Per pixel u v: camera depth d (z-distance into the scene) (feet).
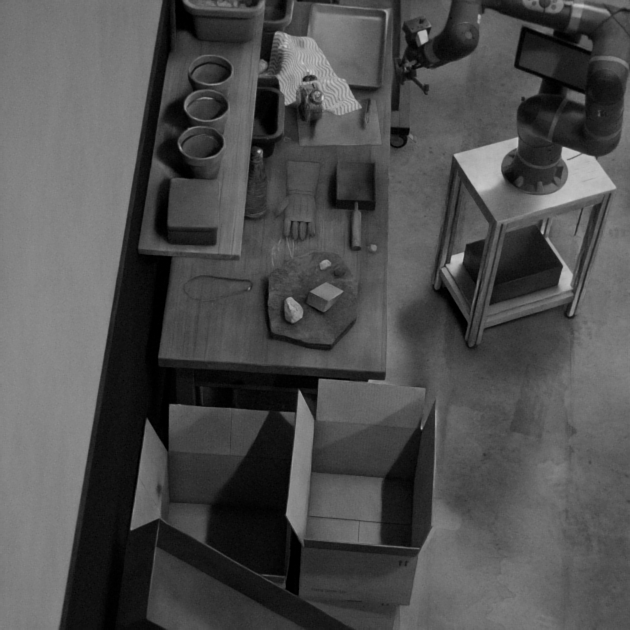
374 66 15.448
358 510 13.665
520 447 15.760
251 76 13.263
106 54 8.780
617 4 20.343
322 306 13.198
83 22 7.838
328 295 13.260
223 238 12.063
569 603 14.646
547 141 14.671
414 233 17.567
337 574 12.750
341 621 12.684
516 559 14.922
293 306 13.151
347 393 13.009
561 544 15.054
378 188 14.384
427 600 14.591
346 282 13.510
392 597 12.994
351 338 13.235
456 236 17.570
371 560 12.511
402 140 18.294
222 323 13.269
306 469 12.790
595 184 15.222
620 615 14.591
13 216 6.291
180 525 14.388
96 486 10.378
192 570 11.992
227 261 13.720
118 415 11.421
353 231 13.887
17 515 6.840
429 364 16.382
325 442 13.494
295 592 13.152
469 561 14.882
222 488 14.297
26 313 6.737
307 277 13.524
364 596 13.021
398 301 16.914
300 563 12.649
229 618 12.107
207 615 11.919
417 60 13.501
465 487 15.419
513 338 16.662
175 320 13.264
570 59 13.917
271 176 14.414
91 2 8.070
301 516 12.486
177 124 12.845
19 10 6.137
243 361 13.020
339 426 13.273
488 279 15.611
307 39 15.501
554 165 14.987
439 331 16.674
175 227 11.810
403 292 17.000
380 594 12.968
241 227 12.146
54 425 7.741
